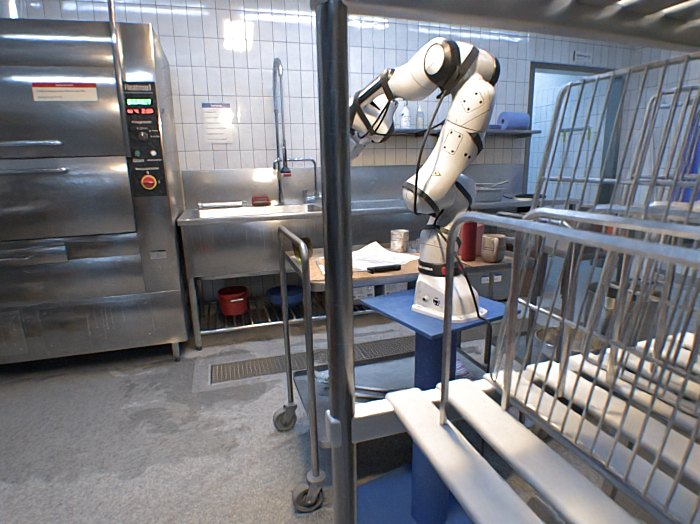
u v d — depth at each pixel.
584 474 1.587
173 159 2.740
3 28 1.953
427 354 1.218
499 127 3.722
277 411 1.895
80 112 2.107
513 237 2.122
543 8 0.371
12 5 2.276
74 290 2.316
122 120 2.166
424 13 0.342
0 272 2.182
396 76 1.178
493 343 2.178
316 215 2.802
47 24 2.005
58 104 2.069
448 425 0.384
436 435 0.370
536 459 0.335
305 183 3.465
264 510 1.460
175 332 2.542
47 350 2.337
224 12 3.012
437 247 1.141
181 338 2.561
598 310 0.340
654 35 0.415
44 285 2.263
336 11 0.317
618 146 4.404
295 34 3.195
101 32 2.084
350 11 0.335
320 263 1.621
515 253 0.368
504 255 1.574
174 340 2.551
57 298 2.298
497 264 1.463
